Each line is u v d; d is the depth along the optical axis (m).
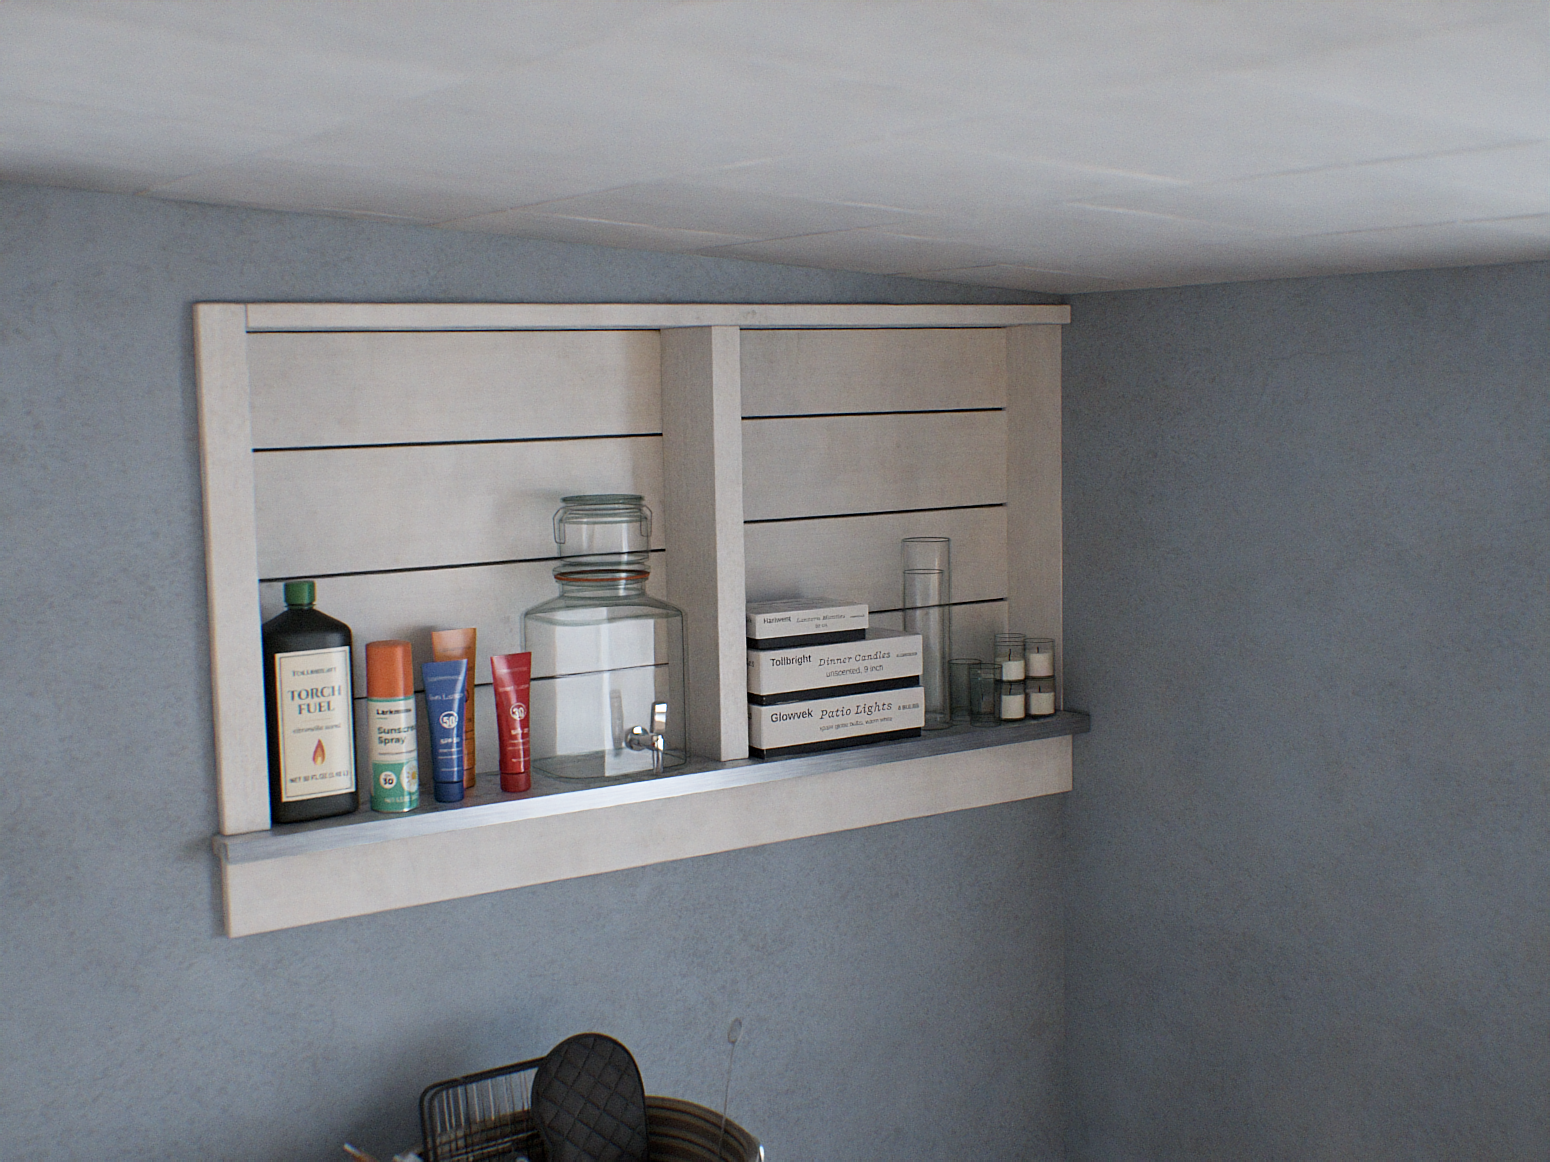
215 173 1.745
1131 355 2.500
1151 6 0.958
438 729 2.155
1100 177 1.533
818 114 1.304
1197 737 2.451
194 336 1.979
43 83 1.316
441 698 2.156
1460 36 0.995
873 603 2.619
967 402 2.679
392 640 2.135
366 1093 2.153
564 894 2.268
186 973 2.031
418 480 2.250
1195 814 2.464
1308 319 2.248
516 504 2.320
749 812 2.375
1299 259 2.068
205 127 1.476
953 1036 2.607
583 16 1.036
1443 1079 2.166
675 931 2.355
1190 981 2.495
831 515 2.585
